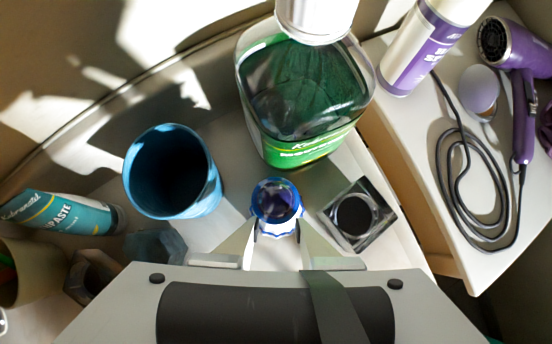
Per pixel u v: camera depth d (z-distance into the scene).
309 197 0.315
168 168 0.295
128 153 0.220
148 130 0.223
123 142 0.274
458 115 0.346
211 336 0.069
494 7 0.399
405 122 0.352
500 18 0.302
